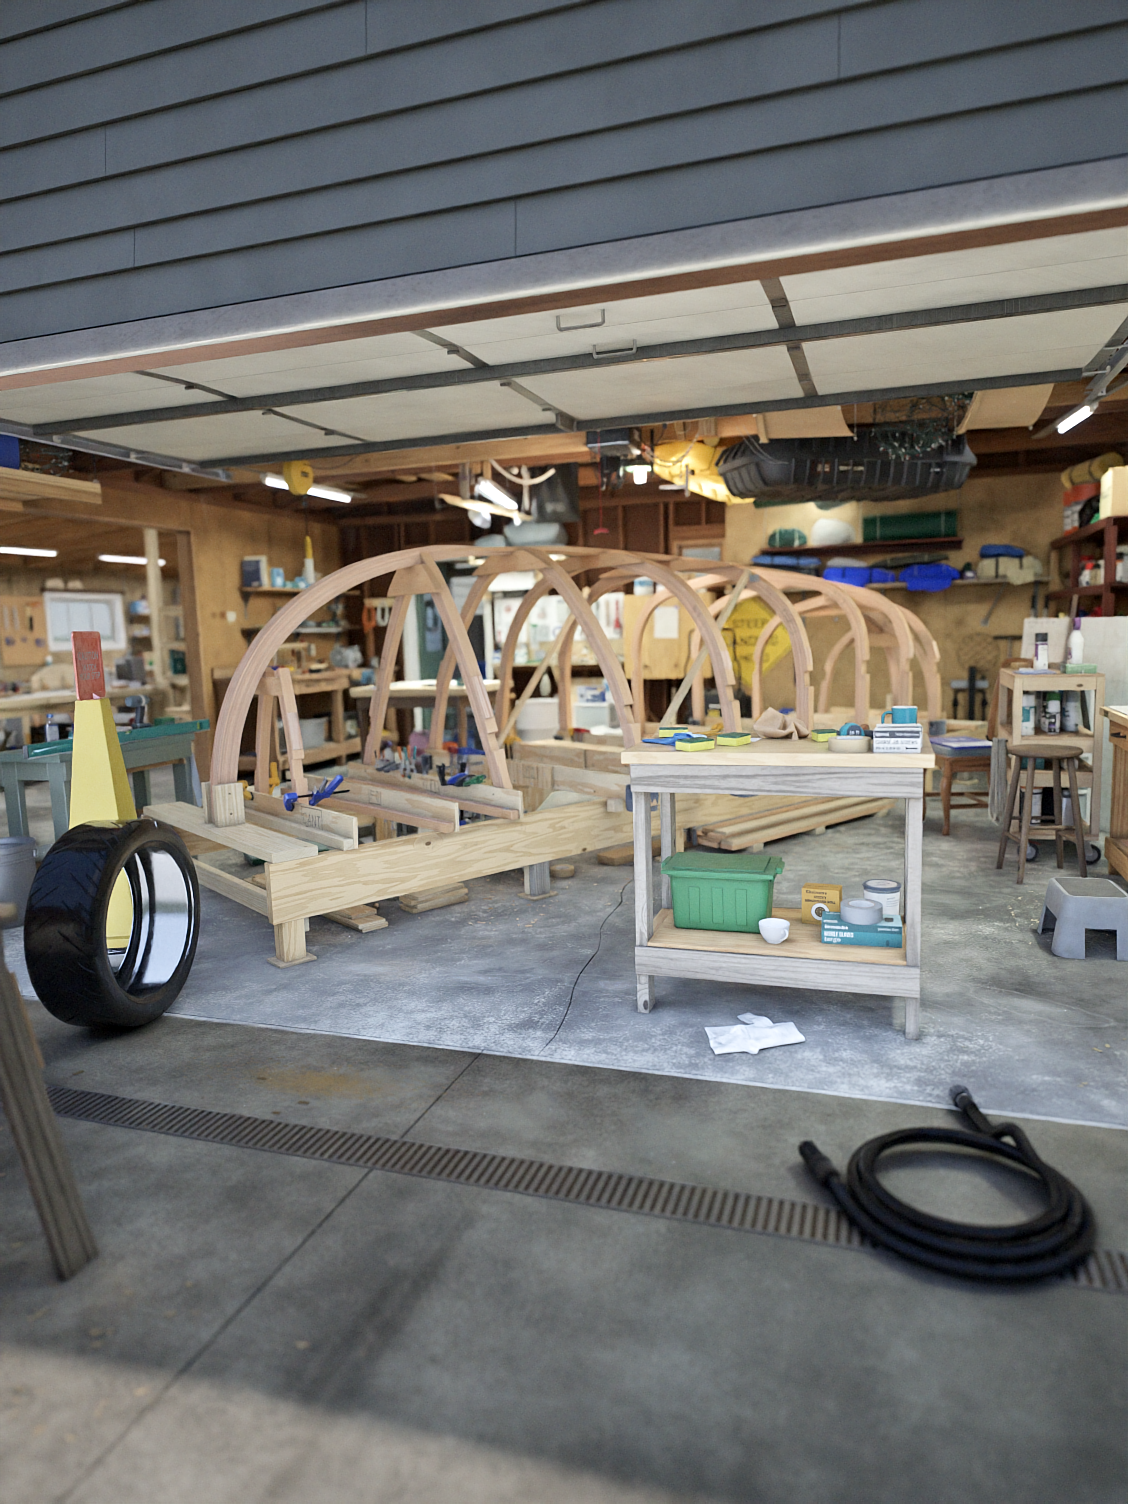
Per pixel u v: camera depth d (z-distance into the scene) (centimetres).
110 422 453.7
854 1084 258.4
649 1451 145.4
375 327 276.8
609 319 335.7
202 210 281.3
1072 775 441.2
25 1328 176.0
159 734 504.0
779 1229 197.5
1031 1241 182.7
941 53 216.4
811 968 289.4
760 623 895.7
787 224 229.9
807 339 352.3
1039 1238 184.0
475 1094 259.8
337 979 350.7
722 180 235.5
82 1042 302.3
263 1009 324.5
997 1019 297.1
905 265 290.8
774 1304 175.9
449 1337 170.3
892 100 221.3
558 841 453.5
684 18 233.0
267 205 275.5
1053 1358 161.0
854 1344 165.6
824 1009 309.1
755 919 310.7
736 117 232.8
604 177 243.4
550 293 253.6
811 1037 288.6
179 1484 142.4
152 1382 162.2
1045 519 810.0
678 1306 176.2
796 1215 201.6
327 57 262.7
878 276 301.0
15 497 549.0
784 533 852.3
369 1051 288.9
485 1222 203.2
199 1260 193.8
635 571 532.5
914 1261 184.3
